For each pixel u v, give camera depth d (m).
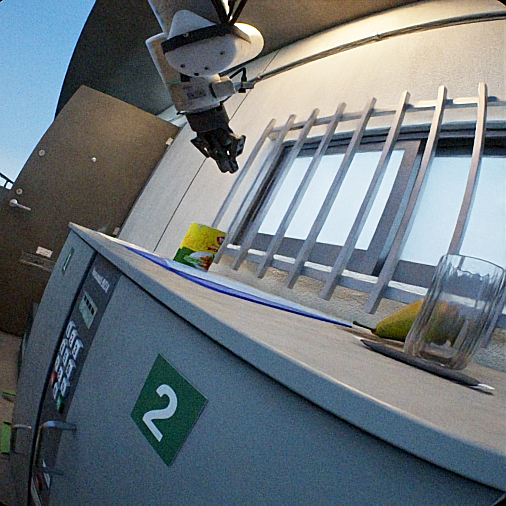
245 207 0.986
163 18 0.345
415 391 0.105
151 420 0.172
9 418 0.972
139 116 2.043
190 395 0.157
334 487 0.082
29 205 1.801
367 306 0.545
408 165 0.702
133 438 0.180
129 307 0.260
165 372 0.182
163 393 0.175
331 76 1.070
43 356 0.482
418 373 0.156
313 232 0.720
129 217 2.088
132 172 2.108
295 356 0.116
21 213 1.783
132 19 1.558
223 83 0.531
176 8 0.324
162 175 1.956
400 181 0.704
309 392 0.100
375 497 0.070
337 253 0.762
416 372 0.158
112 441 0.198
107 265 0.371
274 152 1.002
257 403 0.126
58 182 1.872
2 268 1.765
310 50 1.318
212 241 0.686
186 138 1.968
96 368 0.267
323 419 0.102
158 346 0.202
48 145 1.782
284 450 0.105
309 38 1.408
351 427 0.093
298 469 0.096
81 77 2.666
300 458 0.098
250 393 0.132
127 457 0.176
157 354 0.199
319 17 1.232
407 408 0.078
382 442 0.083
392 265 0.545
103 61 2.256
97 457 0.206
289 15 1.281
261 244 0.986
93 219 2.037
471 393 0.125
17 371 1.417
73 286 0.458
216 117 0.592
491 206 0.558
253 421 0.123
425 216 0.676
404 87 0.767
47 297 0.669
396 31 0.867
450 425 0.066
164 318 0.210
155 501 0.136
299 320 0.282
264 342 0.127
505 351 0.382
